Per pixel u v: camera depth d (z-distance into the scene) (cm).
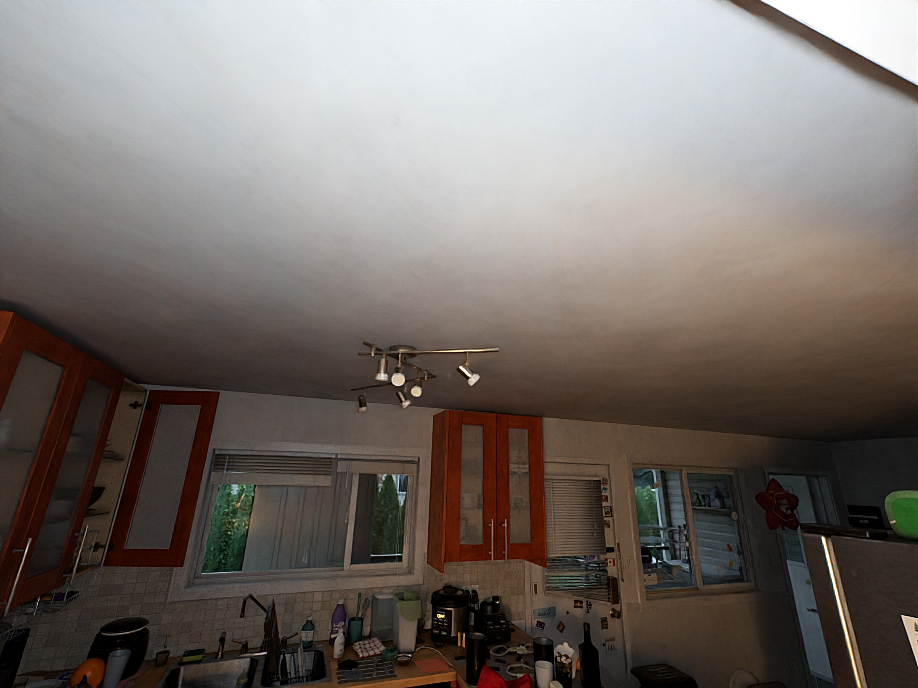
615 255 100.5
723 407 290.1
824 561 116.7
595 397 268.0
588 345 166.8
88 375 186.2
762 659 364.7
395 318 143.6
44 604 208.9
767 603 383.4
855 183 75.5
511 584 305.6
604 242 95.2
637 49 53.0
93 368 189.6
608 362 189.6
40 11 51.0
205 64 56.5
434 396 278.2
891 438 428.3
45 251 105.9
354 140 68.2
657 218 86.2
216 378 240.9
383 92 59.6
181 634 234.1
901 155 69.2
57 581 185.7
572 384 234.0
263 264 109.1
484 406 311.3
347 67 56.2
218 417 270.0
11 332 137.2
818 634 445.6
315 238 96.5
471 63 55.2
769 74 56.0
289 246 100.1
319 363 203.5
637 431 386.4
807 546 120.9
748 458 426.3
